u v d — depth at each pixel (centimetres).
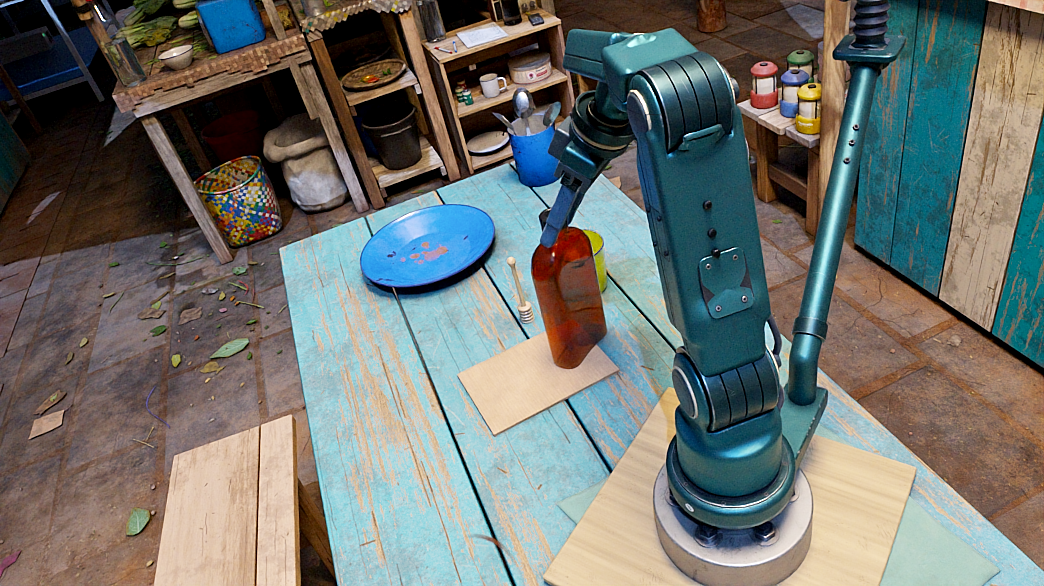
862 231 202.9
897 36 74.7
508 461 82.7
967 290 173.2
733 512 59.8
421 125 334.4
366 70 284.1
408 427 90.1
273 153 277.3
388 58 293.7
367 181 281.3
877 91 176.5
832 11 169.4
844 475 71.4
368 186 282.5
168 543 119.6
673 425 80.8
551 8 311.0
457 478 82.2
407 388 95.9
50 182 389.5
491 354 98.0
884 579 63.3
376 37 333.7
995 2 137.3
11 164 392.9
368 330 107.7
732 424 57.5
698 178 47.9
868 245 202.7
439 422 89.8
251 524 119.4
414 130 285.7
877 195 191.2
